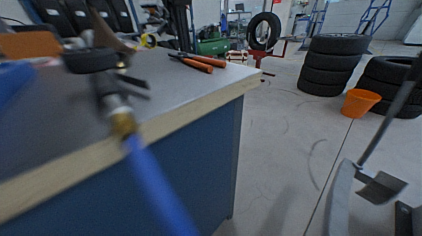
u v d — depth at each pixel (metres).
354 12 5.968
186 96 0.218
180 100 0.207
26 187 0.119
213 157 0.363
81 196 0.172
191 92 0.229
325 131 1.354
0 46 0.459
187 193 0.347
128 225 0.250
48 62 0.492
